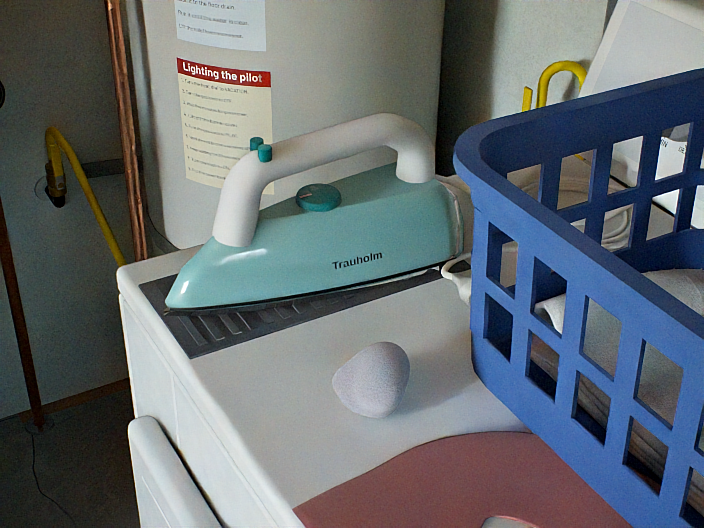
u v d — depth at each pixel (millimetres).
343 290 940
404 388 795
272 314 923
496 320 887
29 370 2050
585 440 734
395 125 927
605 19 1329
